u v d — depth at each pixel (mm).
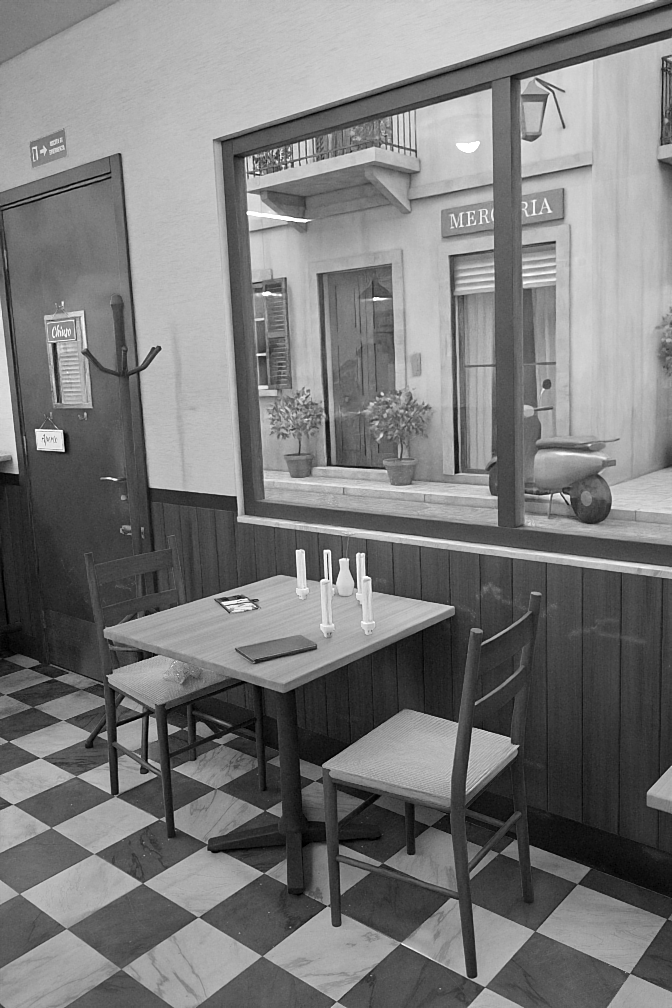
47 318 3892
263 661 2159
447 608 2544
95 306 3638
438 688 2724
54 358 3949
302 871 2436
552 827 2519
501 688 2058
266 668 2108
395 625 2403
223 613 2596
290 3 2698
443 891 2049
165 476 3496
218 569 3365
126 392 3175
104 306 3596
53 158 3673
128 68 3261
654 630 2220
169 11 3065
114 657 3339
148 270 3366
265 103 2830
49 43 3570
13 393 4171
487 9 2265
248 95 2875
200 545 3414
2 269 4063
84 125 3497
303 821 2613
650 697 2256
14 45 3624
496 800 2639
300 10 2676
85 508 3931
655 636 2221
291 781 2580
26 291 3982
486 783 2096
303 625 2441
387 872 2133
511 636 2038
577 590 2348
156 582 3651
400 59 2464
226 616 2563
